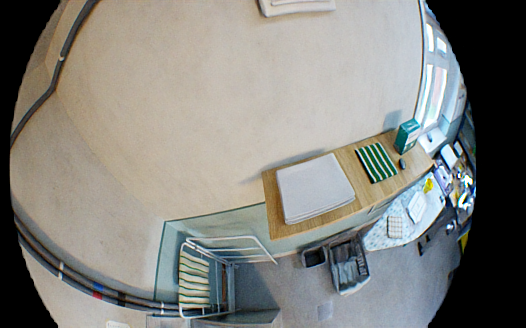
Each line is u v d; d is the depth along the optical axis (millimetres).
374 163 421
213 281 1231
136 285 511
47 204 173
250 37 294
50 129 210
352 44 271
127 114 398
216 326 665
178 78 352
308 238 1288
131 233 622
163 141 490
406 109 373
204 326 677
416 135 309
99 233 425
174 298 719
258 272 1601
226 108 428
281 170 539
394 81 308
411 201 585
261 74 362
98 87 302
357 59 299
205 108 423
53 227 180
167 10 218
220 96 401
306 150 546
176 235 990
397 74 284
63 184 282
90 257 327
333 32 261
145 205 785
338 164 462
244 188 685
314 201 427
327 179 451
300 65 340
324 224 397
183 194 705
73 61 188
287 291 1338
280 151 546
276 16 254
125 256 528
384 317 545
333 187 426
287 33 283
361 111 421
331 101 408
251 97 407
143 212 756
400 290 617
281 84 381
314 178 474
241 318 900
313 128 480
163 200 742
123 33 221
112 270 416
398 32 170
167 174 605
